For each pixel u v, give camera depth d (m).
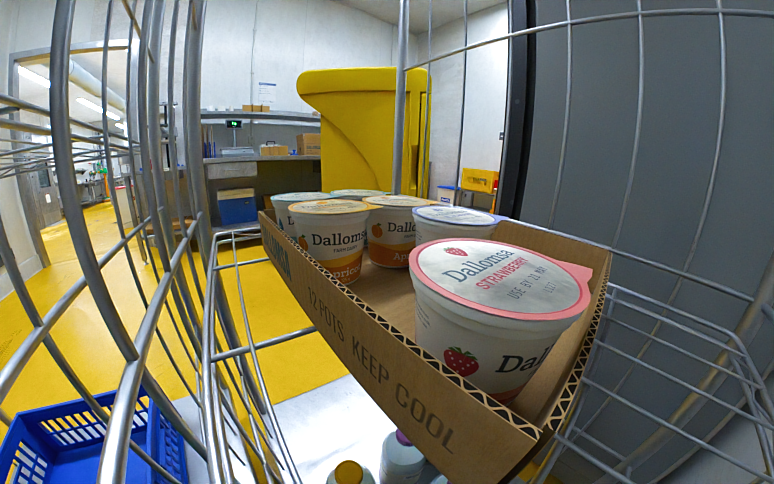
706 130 0.164
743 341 0.092
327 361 0.918
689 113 0.177
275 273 1.655
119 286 1.218
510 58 0.272
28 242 1.047
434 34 2.936
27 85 1.504
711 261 0.188
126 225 2.639
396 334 0.075
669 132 0.211
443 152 3.397
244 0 1.709
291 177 2.835
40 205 2.432
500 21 2.135
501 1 1.996
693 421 0.186
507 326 0.056
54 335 0.644
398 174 0.538
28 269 1.010
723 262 0.172
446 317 0.068
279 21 2.034
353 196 0.261
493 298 0.064
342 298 0.100
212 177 1.673
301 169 2.883
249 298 1.314
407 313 0.166
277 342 0.141
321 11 2.248
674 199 0.226
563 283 0.073
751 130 0.108
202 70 1.792
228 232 0.353
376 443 0.470
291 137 2.666
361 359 0.098
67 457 0.202
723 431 0.149
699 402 0.122
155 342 0.842
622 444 0.292
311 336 1.058
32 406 0.310
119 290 1.173
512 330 0.057
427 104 0.426
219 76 1.923
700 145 0.177
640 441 0.262
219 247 2.094
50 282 1.046
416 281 0.077
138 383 0.055
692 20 0.119
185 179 2.070
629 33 0.204
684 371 0.216
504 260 0.093
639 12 0.122
